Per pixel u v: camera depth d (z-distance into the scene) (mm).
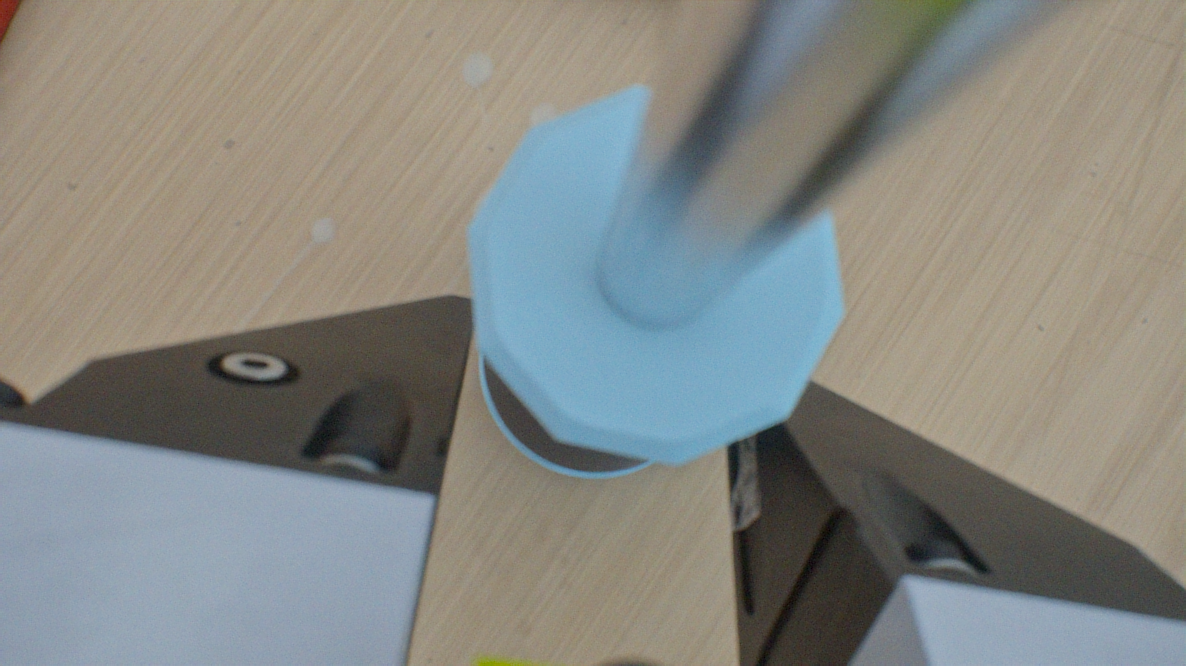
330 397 88
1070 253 211
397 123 207
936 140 212
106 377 82
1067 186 213
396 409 91
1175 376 209
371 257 203
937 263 209
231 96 206
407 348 106
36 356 198
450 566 197
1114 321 210
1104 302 210
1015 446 206
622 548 199
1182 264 212
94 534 62
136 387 81
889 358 206
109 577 59
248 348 96
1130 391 208
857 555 83
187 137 204
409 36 209
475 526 198
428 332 114
